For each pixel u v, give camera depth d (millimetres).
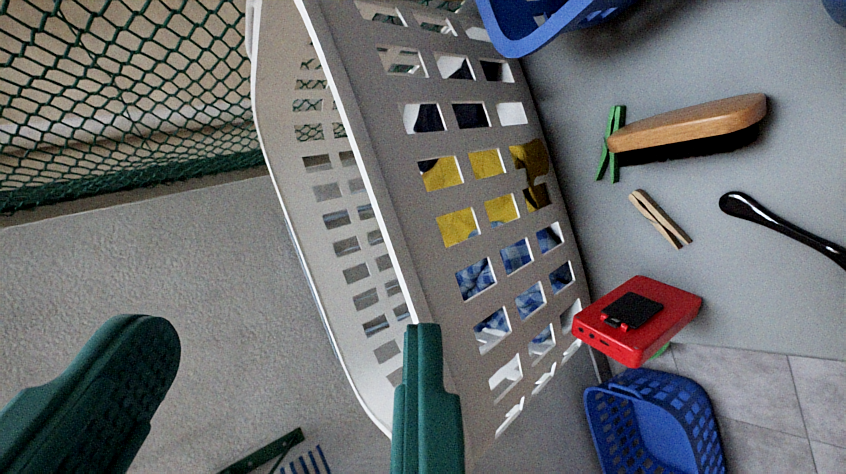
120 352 92
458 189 338
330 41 272
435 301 306
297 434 979
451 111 346
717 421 1310
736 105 256
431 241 312
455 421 83
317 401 1015
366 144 276
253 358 946
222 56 1873
